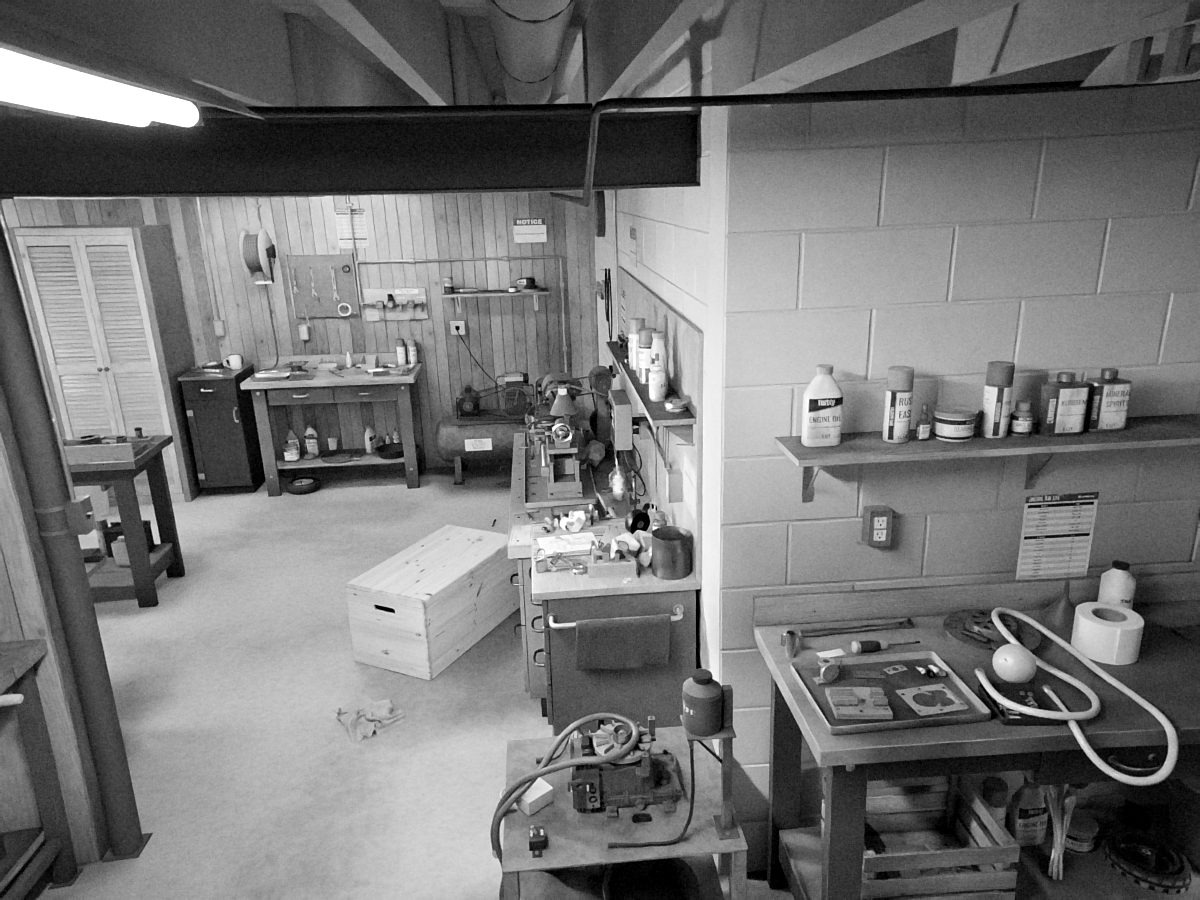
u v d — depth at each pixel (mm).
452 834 3026
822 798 2764
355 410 6810
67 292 5885
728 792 2133
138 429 4835
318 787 3289
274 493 6437
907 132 2179
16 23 923
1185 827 2540
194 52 1599
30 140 2368
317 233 6398
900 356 2351
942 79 2066
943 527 2517
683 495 2954
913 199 2229
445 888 2800
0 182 2392
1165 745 2125
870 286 2286
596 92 2143
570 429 3870
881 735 2035
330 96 2509
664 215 3173
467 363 6779
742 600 2530
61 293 5882
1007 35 1793
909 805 2641
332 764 3415
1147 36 1267
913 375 2248
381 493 6441
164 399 6140
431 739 3541
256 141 2412
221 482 6430
